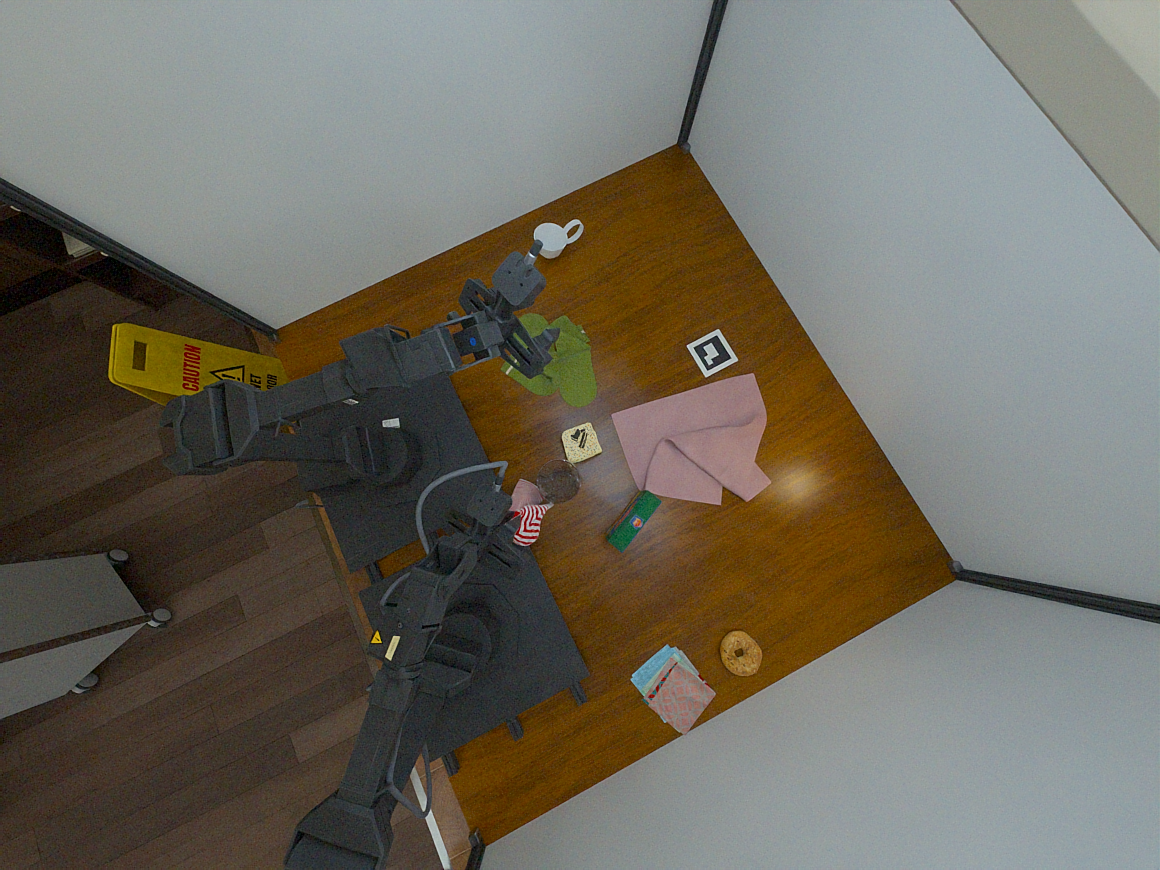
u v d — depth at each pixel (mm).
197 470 475
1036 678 582
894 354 782
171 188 628
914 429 820
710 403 952
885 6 544
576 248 1025
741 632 854
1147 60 82
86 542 1797
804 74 689
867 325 808
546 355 527
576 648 845
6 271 1820
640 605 882
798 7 647
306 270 884
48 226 1632
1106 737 473
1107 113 89
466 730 823
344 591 1744
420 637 485
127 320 1969
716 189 1037
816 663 845
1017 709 554
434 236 968
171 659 1711
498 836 814
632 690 854
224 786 1629
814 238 828
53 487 1840
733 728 785
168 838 1602
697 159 1051
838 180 721
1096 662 561
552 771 832
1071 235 483
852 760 601
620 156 1016
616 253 1021
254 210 717
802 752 657
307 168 695
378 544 886
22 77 462
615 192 1049
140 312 1975
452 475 512
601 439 943
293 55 554
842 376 936
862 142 653
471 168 846
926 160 584
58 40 450
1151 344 464
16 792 1637
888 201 659
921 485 871
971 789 490
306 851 426
